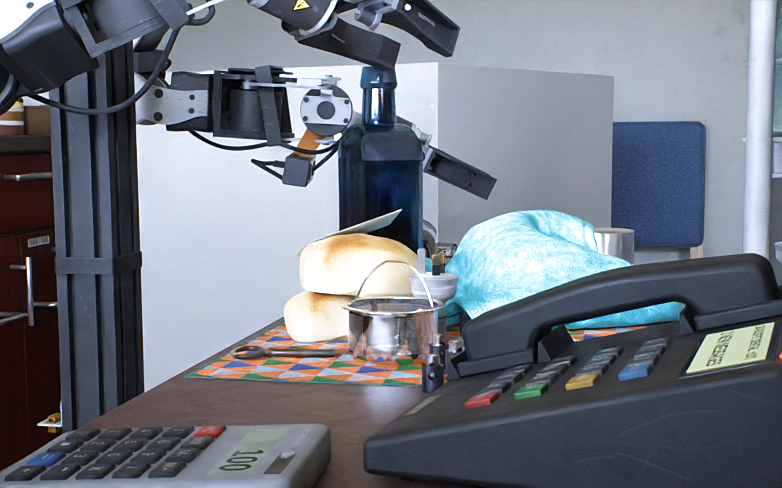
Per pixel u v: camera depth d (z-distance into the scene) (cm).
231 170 213.5
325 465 58.3
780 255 110.7
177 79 124.9
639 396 51.1
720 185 332.1
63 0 86.2
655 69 332.4
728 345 55.9
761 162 129.1
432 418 56.9
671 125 325.0
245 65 358.1
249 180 211.5
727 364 51.2
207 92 124.0
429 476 54.9
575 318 65.9
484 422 53.7
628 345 64.4
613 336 69.3
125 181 114.5
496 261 101.7
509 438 53.3
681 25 329.5
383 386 76.7
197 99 124.3
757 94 128.5
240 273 214.8
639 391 51.2
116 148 112.8
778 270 487.3
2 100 91.1
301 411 70.3
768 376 49.1
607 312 65.3
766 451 49.4
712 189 332.7
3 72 90.1
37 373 239.6
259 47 356.5
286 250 208.6
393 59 102.0
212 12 88.7
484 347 67.9
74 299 114.6
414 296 90.2
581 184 242.0
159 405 72.1
